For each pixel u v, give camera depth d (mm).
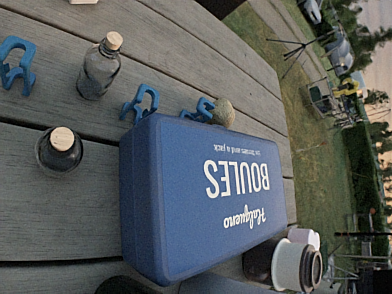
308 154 3116
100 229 202
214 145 220
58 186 183
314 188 3016
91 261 196
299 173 2612
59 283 160
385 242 5027
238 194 231
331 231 3407
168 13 360
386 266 3563
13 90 168
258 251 330
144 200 166
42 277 152
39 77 188
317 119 4074
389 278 2139
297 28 6051
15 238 145
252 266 322
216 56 438
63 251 171
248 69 538
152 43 313
